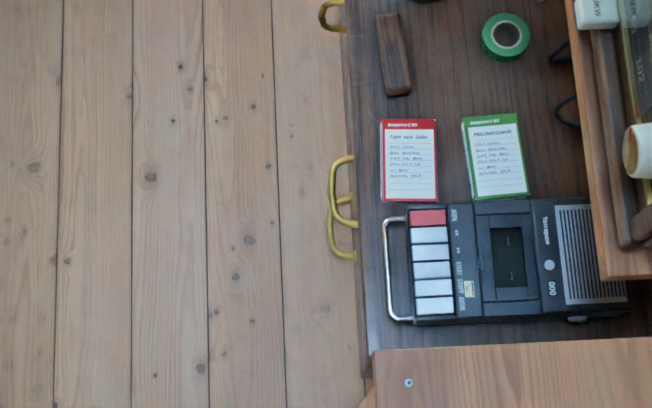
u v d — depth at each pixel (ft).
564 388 2.776
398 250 3.823
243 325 5.772
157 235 5.918
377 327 3.739
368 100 3.995
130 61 6.231
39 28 6.290
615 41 2.618
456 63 4.042
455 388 2.774
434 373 2.785
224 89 6.182
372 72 4.029
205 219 5.947
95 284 5.834
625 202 2.485
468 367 2.790
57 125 6.109
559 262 3.613
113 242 5.905
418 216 3.668
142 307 5.796
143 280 5.841
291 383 5.681
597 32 2.618
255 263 5.875
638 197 2.494
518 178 3.849
